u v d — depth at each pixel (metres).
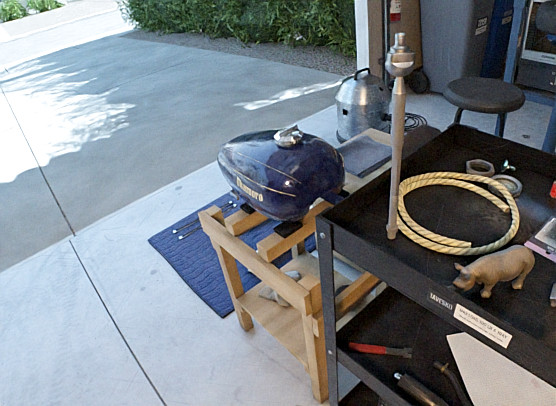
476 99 1.376
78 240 1.984
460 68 2.714
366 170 1.357
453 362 0.714
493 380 0.666
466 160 0.724
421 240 0.545
